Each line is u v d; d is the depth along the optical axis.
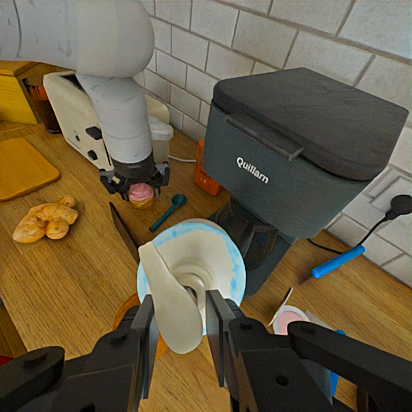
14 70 0.534
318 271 0.380
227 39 0.488
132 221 0.466
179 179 0.591
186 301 0.077
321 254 0.505
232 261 0.138
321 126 0.182
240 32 0.462
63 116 0.495
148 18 0.191
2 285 0.336
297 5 0.375
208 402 0.289
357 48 0.352
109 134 0.282
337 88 0.292
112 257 0.402
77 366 0.054
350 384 0.336
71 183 0.506
